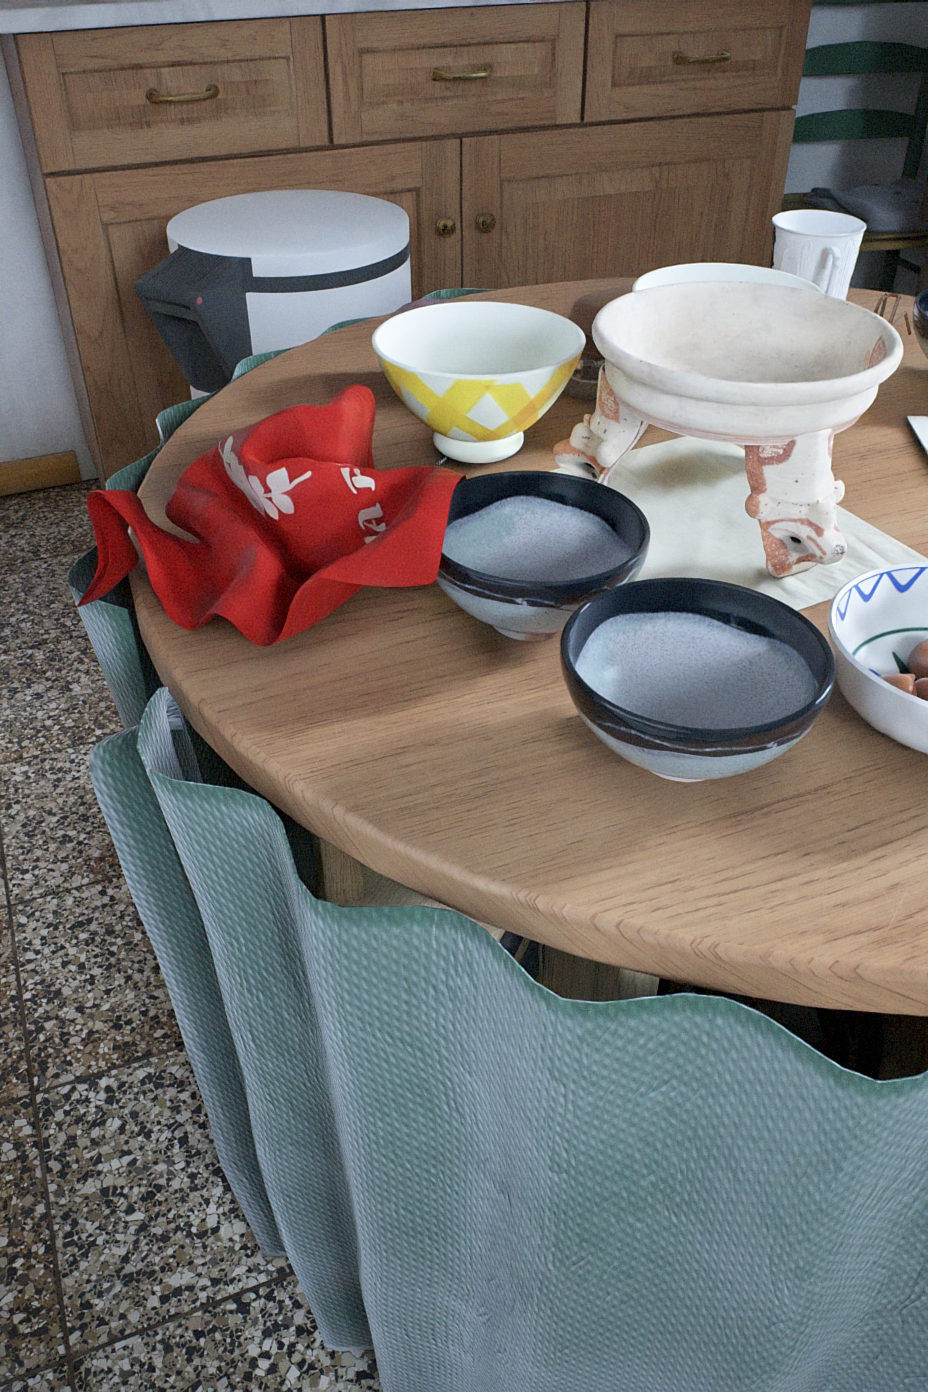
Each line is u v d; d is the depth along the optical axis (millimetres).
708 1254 594
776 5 2021
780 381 756
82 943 1454
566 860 517
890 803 546
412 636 660
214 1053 891
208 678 628
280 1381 1039
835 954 473
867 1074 1117
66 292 1862
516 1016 511
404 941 529
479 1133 624
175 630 666
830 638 575
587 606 567
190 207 1842
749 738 491
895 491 803
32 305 2244
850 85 2652
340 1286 947
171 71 1727
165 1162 1214
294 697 614
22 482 2429
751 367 771
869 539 747
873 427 889
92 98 1701
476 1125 621
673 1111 536
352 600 691
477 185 2003
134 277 1873
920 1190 544
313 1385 1037
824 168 2753
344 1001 565
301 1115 769
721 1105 520
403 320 837
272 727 594
